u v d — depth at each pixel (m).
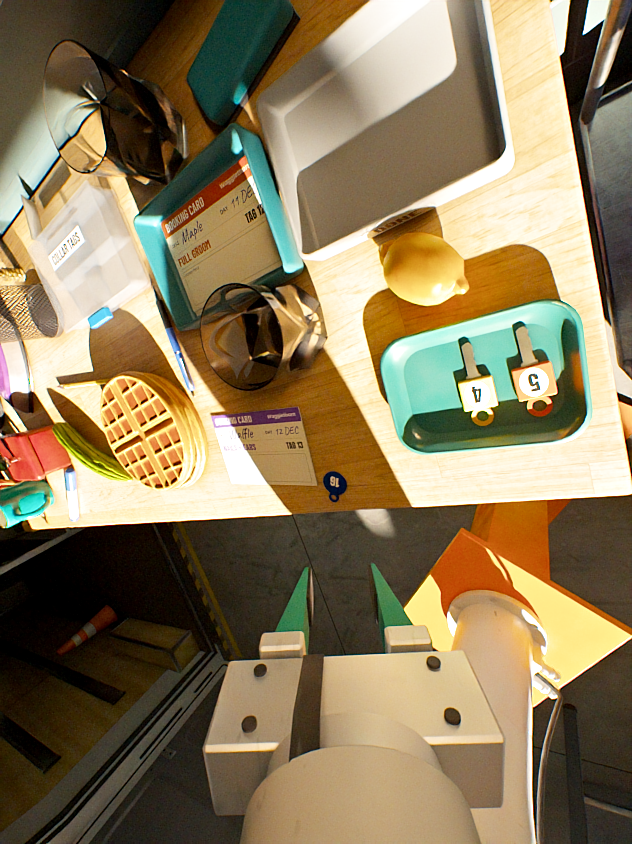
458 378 0.318
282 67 0.305
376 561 1.582
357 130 0.289
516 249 0.271
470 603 0.518
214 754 0.136
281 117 0.313
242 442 0.476
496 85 0.222
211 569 2.234
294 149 0.317
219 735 0.141
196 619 2.532
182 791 1.764
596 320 0.263
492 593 0.500
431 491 0.371
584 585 1.192
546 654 0.499
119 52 0.365
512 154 0.235
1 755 2.352
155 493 0.622
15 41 0.324
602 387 0.274
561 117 0.236
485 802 0.138
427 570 1.470
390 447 0.377
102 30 0.339
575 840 1.037
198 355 0.464
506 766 0.338
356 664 0.167
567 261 0.259
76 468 0.731
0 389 0.679
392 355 0.333
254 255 0.366
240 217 0.359
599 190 0.758
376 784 0.103
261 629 2.193
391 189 0.292
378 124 0.281
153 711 2.221
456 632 0.499
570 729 1.289
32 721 2.557
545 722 1.444
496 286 0.285
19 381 0.675
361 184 0.301
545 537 0.654
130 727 2.219
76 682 2.789
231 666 0.172
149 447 0.525
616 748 1.335
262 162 0.325
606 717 1.312
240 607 2.222
